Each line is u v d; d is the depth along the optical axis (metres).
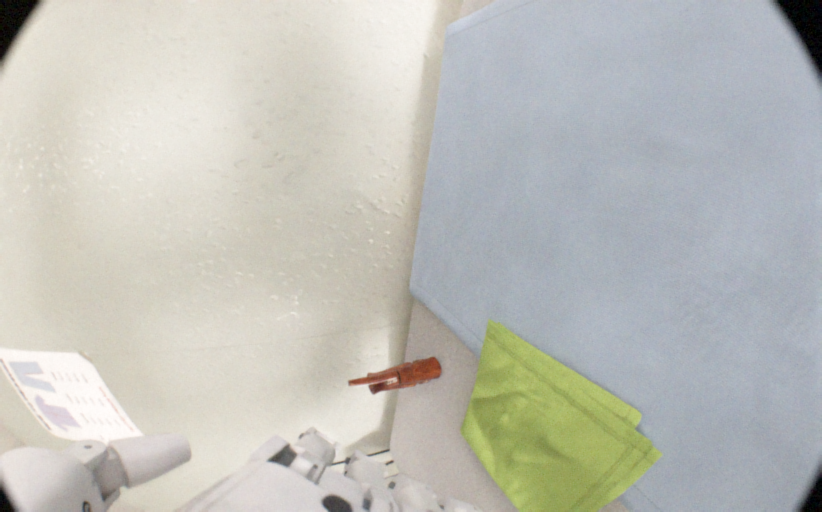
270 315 0.338
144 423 0.301
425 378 0.267
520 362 0.166
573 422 0.124
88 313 0.197
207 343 0.310
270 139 0.244
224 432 0.393
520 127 0.150
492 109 0.169
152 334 0.263
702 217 0.064
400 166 0.323
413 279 0.303
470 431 0.222
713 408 0.054
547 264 0.147
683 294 0.075
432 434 0.304
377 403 0.527
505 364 0.179
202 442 0.380
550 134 0.131
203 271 0.271
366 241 0.352
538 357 0.153
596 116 0.102
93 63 0.086
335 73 0.237
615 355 0.108
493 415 0.194
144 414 0.296
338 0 0.191
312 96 0.241
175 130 0.189
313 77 0.230
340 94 0.252
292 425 0.456
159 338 0.271
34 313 0.128
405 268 0.398
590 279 0.121
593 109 0.102
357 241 0.346
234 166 0.240
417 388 0.334
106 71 0.104
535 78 0.129
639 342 0.096
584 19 0.084
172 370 0.298
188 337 0.293
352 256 0.353
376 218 0.343
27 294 0.114
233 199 0.255
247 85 0.205
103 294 0.206
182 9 0.119
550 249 0.144
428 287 0.280
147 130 0.171
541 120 0.134
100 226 0.178
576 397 0.124
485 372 0.200
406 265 0.397
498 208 0.181
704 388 0.061
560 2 0.091
